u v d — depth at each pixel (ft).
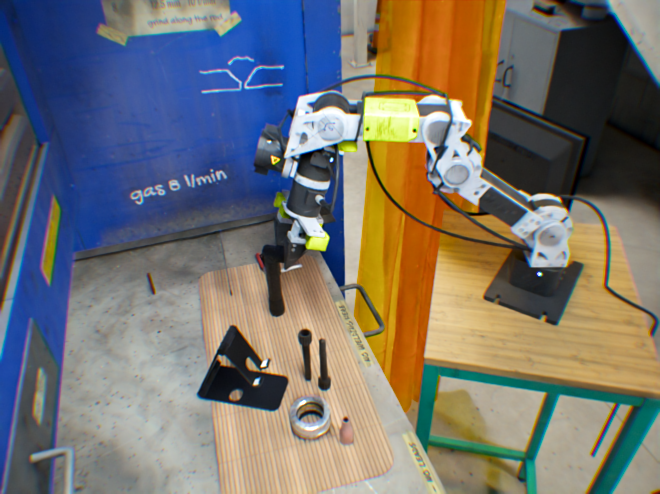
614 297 2.992
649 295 7.538
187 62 3.159
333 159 2.612
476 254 3.342
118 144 3.306
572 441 5.721
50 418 1.916
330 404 2.606
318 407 2.531
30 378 1.809
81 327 3.094
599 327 2.809
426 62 16.010
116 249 3.640
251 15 3.122
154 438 2.490
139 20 2.943
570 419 5.944
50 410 1.935
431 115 2.400
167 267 3.528
